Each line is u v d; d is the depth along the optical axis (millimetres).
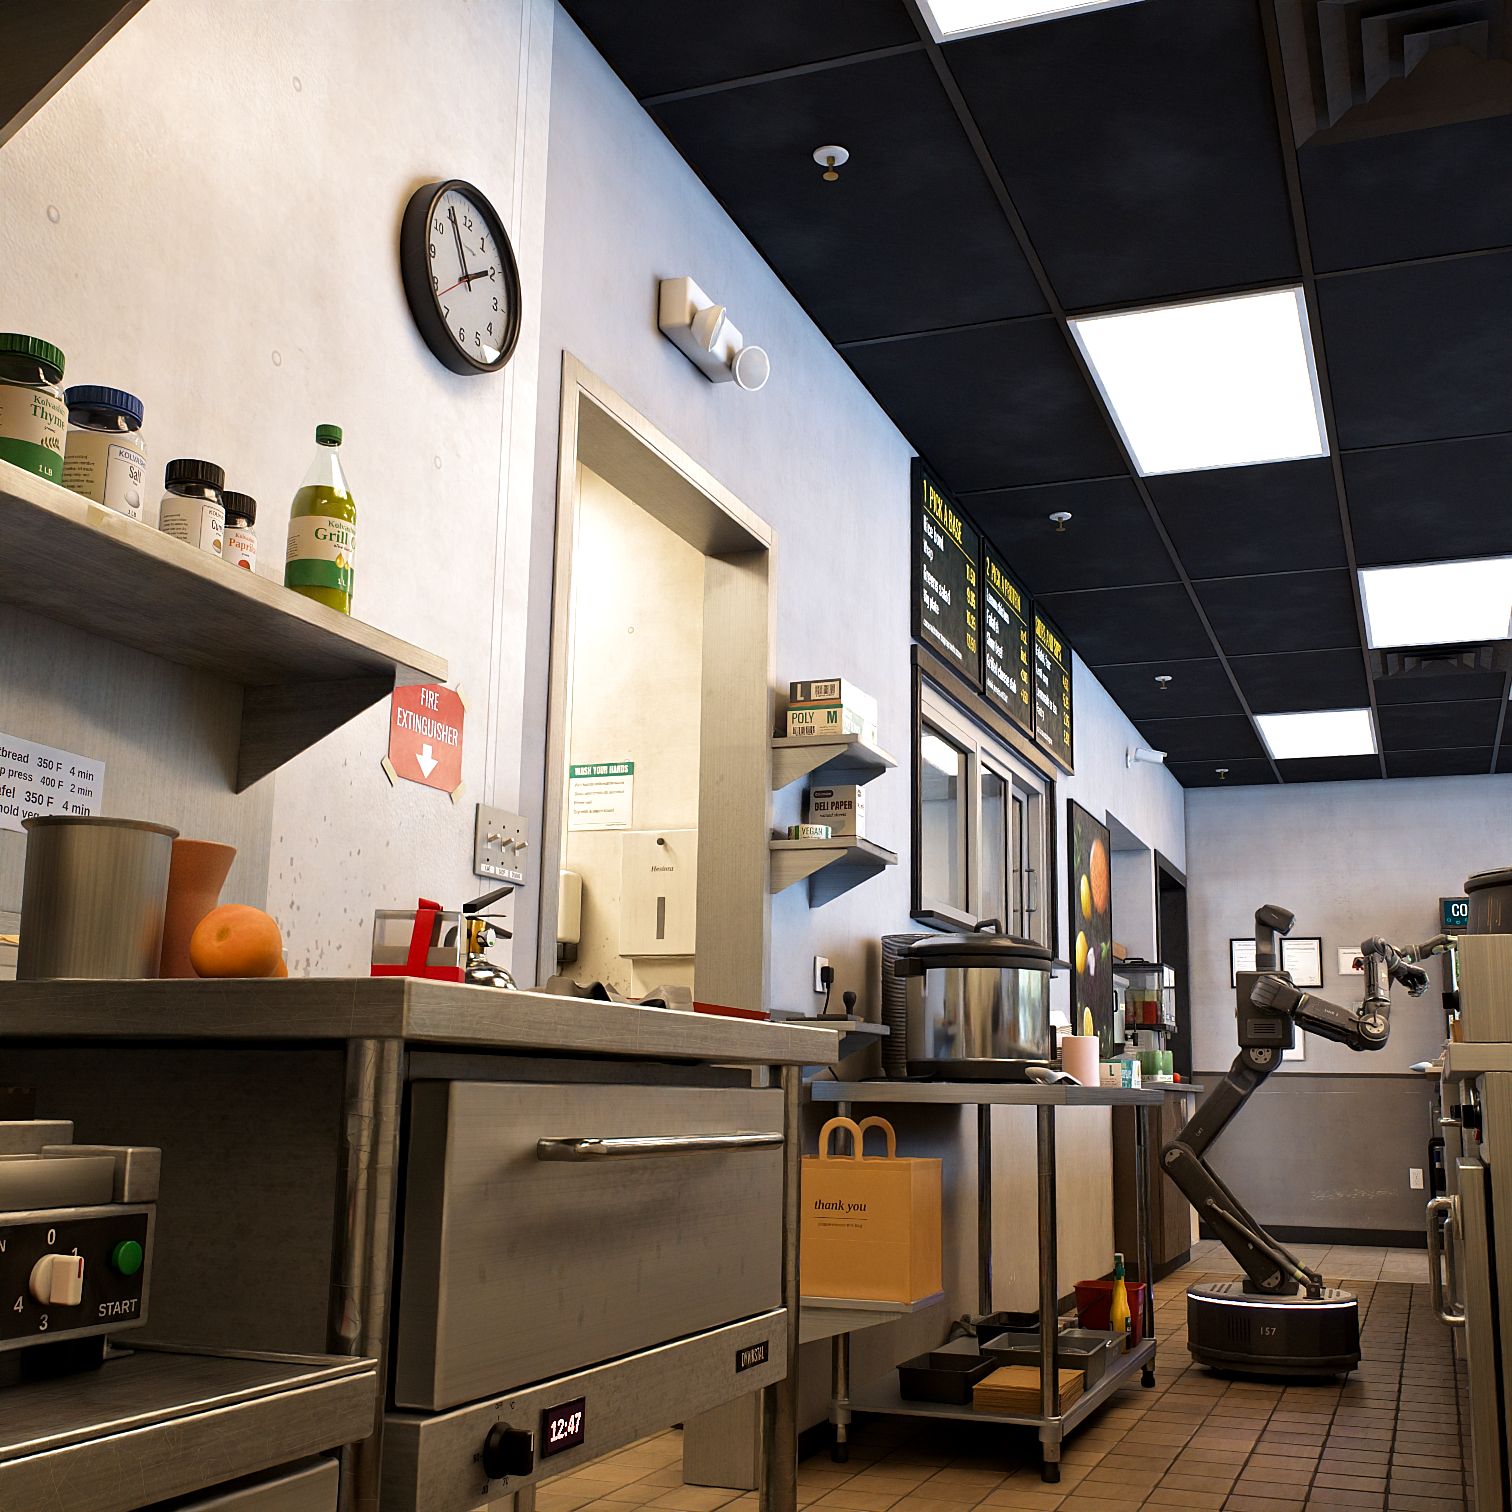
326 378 2409
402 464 2581
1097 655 7748
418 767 2575
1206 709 8778
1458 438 5149
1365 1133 10247
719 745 3984
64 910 1250
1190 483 5568
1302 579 6570
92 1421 838
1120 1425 4434
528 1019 1247
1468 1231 2354
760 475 4023
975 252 4070
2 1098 1047
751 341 4013
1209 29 3207
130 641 1978
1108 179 3737
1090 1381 4197
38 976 1245
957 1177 5344
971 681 5716
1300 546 6181
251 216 2268
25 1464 786
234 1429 922
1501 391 4810
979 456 5367
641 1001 1740
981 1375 4070
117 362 2016
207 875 1400
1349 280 4176
